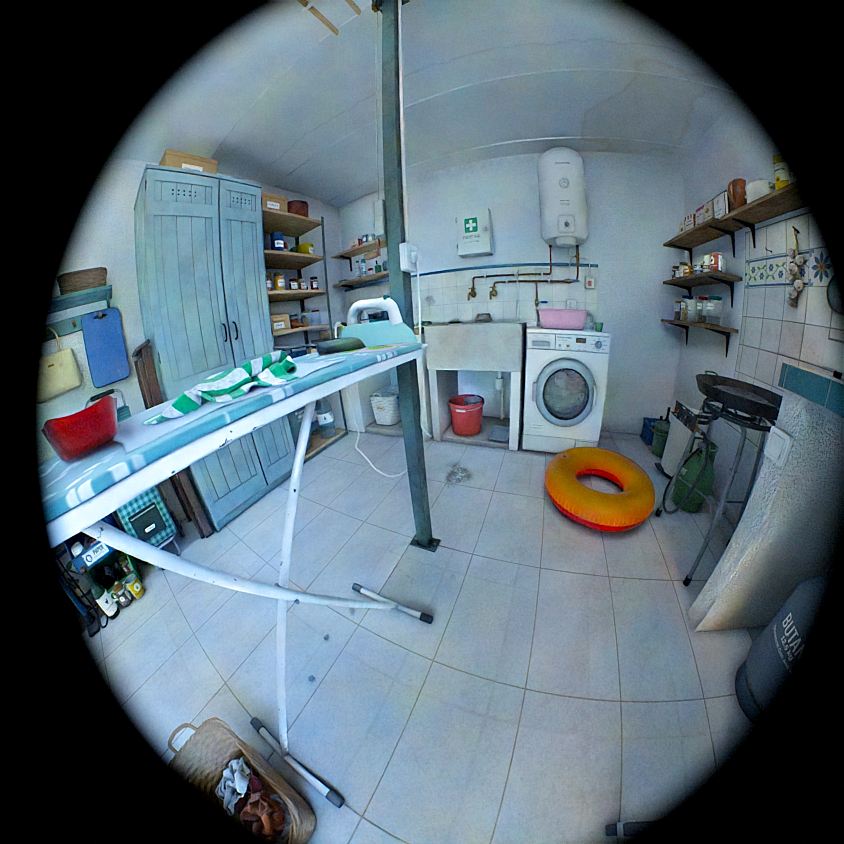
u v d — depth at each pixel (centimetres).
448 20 51.3
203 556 101.5
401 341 72.7
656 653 56.7
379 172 187.2
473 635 79.0
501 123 128.2
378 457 205.8
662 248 149.9
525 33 55.2
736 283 89.1
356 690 60.6
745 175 56.6
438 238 220.3
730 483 61.4
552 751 41.3
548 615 82.0
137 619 55.4
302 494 161.1
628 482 127.1
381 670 67.6
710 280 105.1
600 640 68.2
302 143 121.7
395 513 143.9
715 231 90.0
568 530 120.5
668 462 142.6
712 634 52.3
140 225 62.9
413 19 49.8
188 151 76.8
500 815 28.8
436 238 220.9
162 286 77.5
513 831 24.7
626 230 158.0
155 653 47.7
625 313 181.8
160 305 78.7
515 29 53.9
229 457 128.6
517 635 76.9
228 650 62.4
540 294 204.6
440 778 38.6
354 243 235.5
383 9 40.3
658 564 89.0
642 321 177.7
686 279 121.4
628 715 43.3
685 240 120.4
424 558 113.9
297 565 107.1
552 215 149.9
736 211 62.1
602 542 109.0
